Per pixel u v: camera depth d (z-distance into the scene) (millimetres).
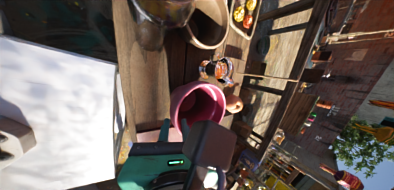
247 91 1594
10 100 196
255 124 2873
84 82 268
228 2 265
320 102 837
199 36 245
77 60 242
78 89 265
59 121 262
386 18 2142
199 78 313
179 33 222
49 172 285
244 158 1681
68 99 259
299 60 934
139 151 101
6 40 167
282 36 1964
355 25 2591
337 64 3039
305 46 876
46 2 410
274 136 1276
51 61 215
